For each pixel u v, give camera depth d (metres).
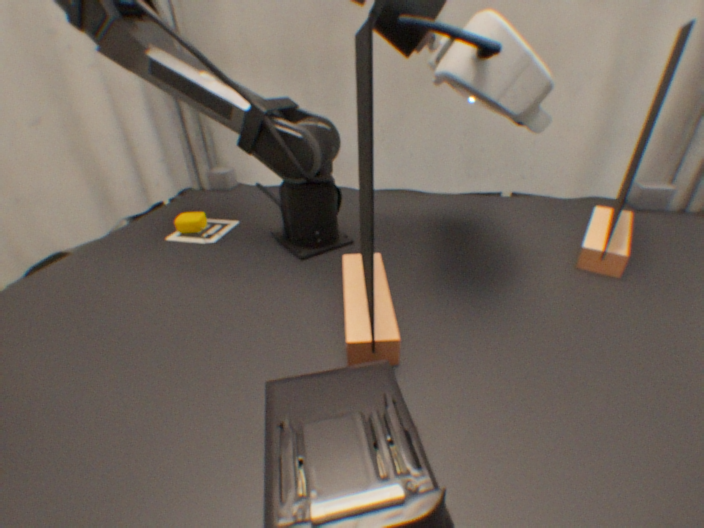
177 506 0.195
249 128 0.367
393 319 0.284
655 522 0.180
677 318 0.314
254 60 0.588
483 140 0.574
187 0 0.573
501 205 0.561
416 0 0.291
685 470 0.201
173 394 0.261
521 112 0.266
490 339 0.299
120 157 0.543
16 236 0.423
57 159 0.447
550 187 0.582
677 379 0.256
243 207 0.596
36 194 0.440
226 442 0.226
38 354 0.304
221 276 0.404
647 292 0.348
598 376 0.261
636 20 0.455
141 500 0.198
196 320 0.336
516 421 0.232
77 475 0.212
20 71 0.400
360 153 0.281
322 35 0.549
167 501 0.197
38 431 0.238
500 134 0.566
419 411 0.241
